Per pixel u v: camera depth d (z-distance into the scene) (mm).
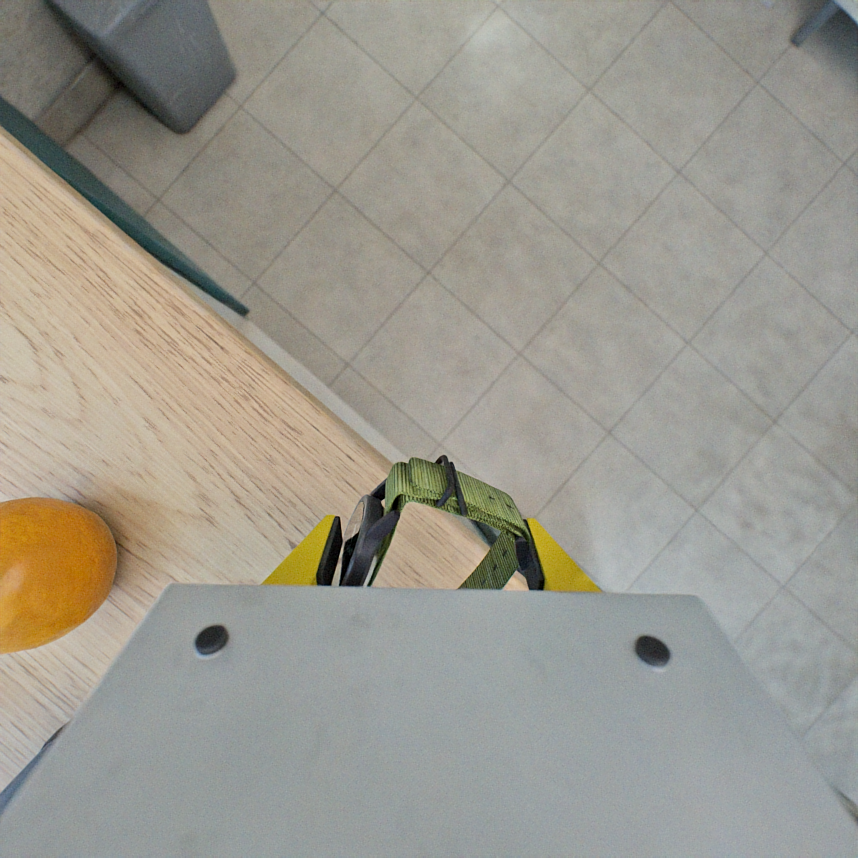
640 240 1143
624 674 75
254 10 1103
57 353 230
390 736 66
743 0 1138
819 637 1179
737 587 1169
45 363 230
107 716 69
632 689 73
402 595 91
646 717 69
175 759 64
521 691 72
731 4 1137
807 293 1159
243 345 234
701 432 1158
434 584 238
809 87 1148
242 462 234
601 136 1135
